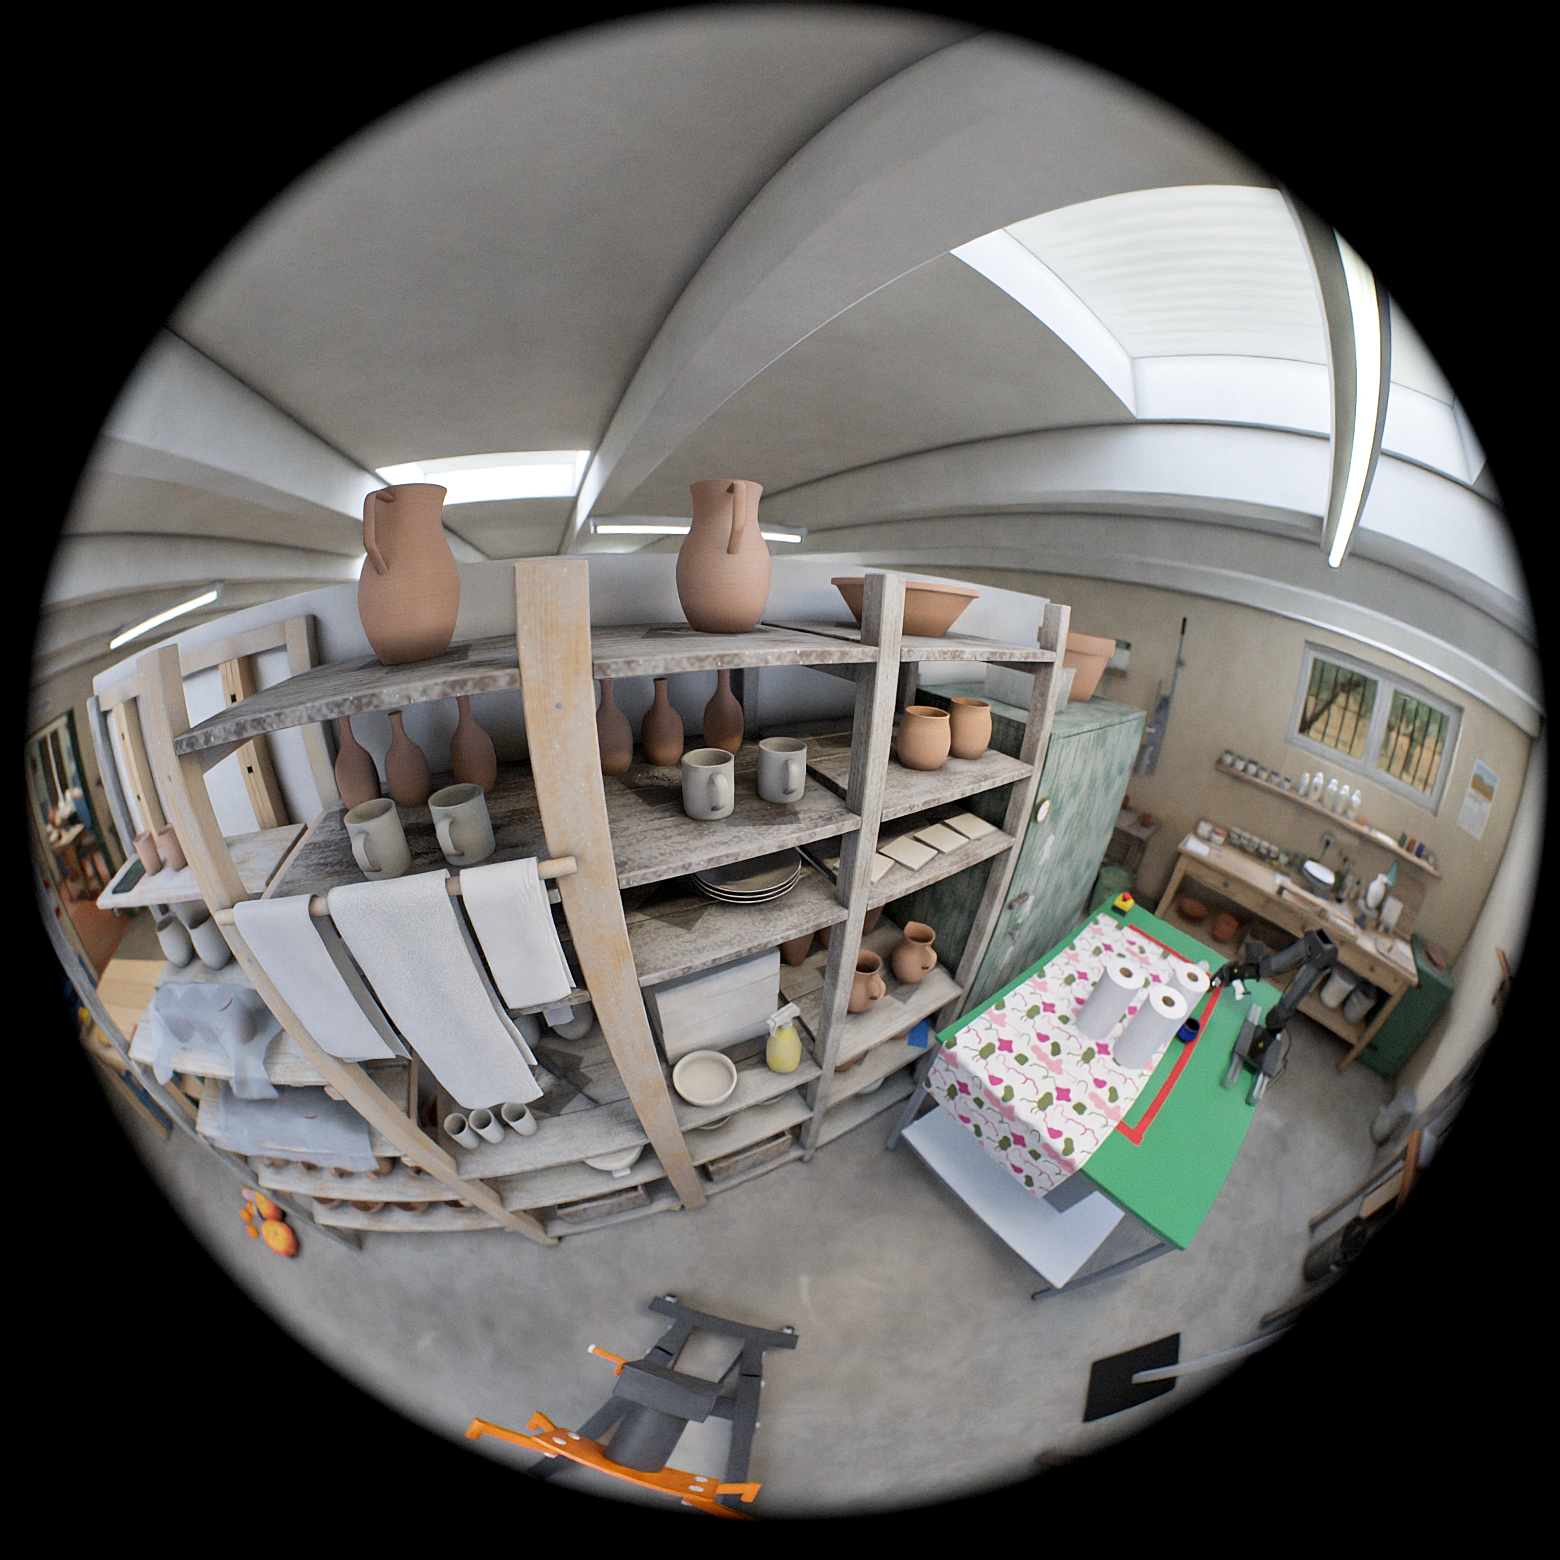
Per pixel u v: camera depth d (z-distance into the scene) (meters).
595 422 1.171
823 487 2.018
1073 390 0.725
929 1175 1.220
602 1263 0.814
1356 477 0.175
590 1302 0.651
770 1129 1.068
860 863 0.785
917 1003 1.241
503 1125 0.741
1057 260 0.422
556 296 0.474
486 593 0.771
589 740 0.485
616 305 0.548
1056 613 0.884
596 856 0.534
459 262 0.285
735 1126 1.071
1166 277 0.314
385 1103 0.469
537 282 0.415
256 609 0.479
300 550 1.671
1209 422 0.582
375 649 0.476
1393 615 0.570
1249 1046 0.717
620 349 0.729
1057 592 3.190
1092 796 1.304
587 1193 0.792
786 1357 0.543
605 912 0.566
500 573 0.772
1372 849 1.145
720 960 0.700
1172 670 2.465
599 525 1.972
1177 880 2.093
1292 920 1.378
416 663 0.499
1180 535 1.424
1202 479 0.668
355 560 2.611
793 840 0.687
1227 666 2.083
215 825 0.264
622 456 1.039
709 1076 0.985
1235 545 1.197
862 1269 0.873
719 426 1.312
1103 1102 0.771
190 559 0.624
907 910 1.587
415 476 1.546
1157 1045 0.793
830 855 0.995
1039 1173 0.719
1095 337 0.578
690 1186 0.995
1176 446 0.693
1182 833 2.518
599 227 0.315
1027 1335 0.478
